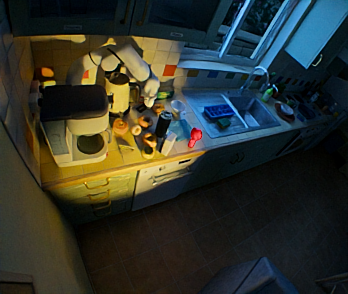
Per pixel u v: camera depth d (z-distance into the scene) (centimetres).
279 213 223.5
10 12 36.1
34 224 47.1
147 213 165.7
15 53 46.7
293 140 221.6
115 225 147.3
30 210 47.2
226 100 162.7
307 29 143.2
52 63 81.6
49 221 65.6
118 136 98.1
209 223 182.9
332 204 275.5
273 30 158.5
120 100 99.2
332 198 285.3
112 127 97.3
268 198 232.4
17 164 44.8
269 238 195.7
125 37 93.9
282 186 255.9
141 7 59.0
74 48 82.8
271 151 221.3
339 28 123.8
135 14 60.1
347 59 152.0
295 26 148.3
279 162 286.7
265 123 183.3
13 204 35.9
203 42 85.9
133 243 144.1
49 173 70.6
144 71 83.2
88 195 96.9
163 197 159.2
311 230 224.7
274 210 223.6
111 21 57.7
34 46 69.3
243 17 133.3
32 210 49.0
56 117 54.3
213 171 171.5
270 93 180.6
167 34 73.7
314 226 231.0
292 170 287.5
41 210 58.9
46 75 84.3
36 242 43.7
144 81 89.5
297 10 140.7
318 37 137.5
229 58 165.4
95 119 63.5
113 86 91.9
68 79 73.2
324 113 248.1
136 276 128.3
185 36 78.7
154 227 160.1
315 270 187.1
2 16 34.0
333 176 328.8
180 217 175.6
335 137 359.8
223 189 215.6
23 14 39.0
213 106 143.8
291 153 315.9
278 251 188.7
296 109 213.0
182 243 160.3
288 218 223.7
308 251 201.6
